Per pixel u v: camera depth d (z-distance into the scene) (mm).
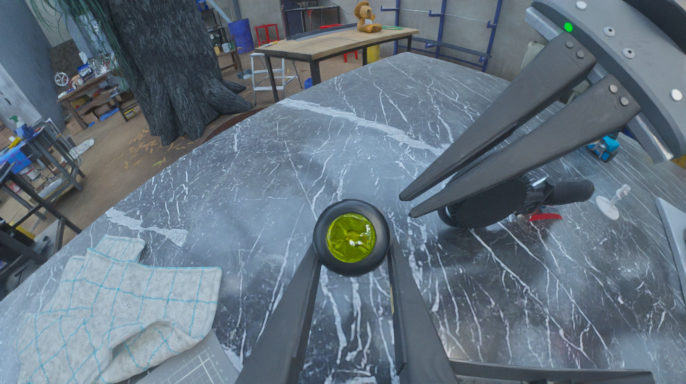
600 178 346
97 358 139
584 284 209
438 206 111
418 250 273
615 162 384
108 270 224
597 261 227
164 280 238
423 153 404
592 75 76
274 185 360
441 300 227
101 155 2153
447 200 108
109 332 153
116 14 1217
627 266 210
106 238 278
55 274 221
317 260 115
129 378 150
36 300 183
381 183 355
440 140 432
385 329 210
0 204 1564
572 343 165
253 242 287
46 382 103
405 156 399
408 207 320
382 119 491
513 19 2036
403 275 104
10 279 672
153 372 159
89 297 186
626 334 151
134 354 157
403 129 461
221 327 208
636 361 126
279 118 515
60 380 112
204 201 340
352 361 189
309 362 188
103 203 1514
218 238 291
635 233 245
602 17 61
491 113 98
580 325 176
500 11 2079
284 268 262
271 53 1281
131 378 150
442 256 265
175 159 1897
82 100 2882
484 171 99
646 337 139
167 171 403
